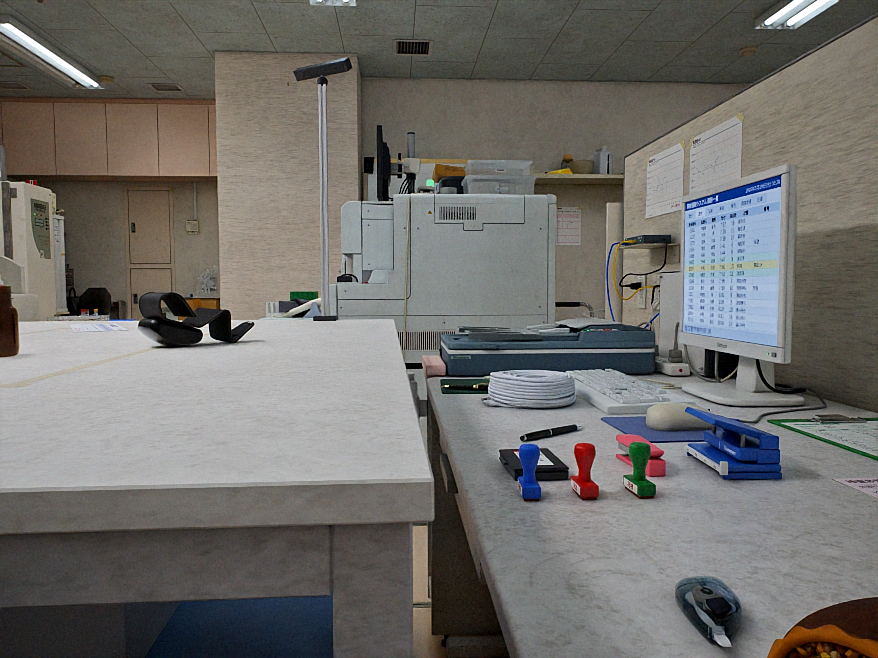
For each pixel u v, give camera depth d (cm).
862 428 103.7
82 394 54.9
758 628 43.9
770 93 155.1
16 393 55.5
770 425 107.7
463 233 266.7
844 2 363.5
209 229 596.8
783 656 28.6
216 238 597.7
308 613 143.6
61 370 70.8
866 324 123.9
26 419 44.5
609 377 145.8
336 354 86.8
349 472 31.6
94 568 30.7
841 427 104.5
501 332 170.0
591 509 67.4
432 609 171.5
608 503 69.3
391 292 266.4
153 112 545.2
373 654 31.9
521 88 498.7
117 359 81.5
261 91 439.2
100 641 117.0
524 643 42.2
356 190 447.0
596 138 504.5
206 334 123.8
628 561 54.7
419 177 475.0
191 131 547.9
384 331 131.1
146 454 35.1
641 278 235.0
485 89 497.1
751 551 56.7
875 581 50.9
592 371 156.6
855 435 98.9
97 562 30.6
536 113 500.5
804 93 142.2
